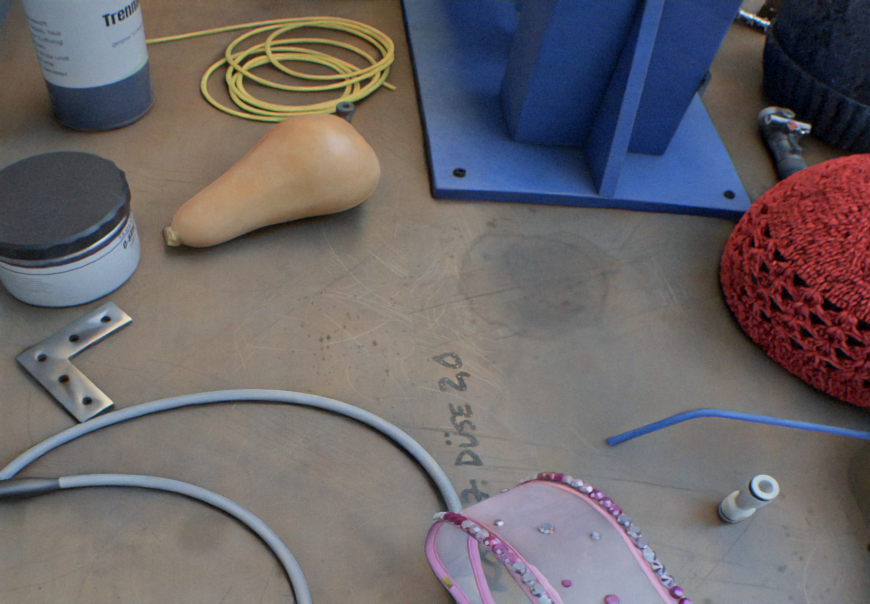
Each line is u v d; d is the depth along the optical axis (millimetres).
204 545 412
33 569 403
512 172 493
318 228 482
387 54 536
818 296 405
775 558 426
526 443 440
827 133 536
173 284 464
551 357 459
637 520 429
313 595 407
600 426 446
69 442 427
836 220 385
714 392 458
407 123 520
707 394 458
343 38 553
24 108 515
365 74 526
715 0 369
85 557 407
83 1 391
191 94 523
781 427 453
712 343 470
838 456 450
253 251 474
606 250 489
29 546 407
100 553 408
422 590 410
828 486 443
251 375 445
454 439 438
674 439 446
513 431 442
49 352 439
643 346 466
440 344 458
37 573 403
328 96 527
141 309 457
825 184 396
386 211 490
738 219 506
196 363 446
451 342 459
